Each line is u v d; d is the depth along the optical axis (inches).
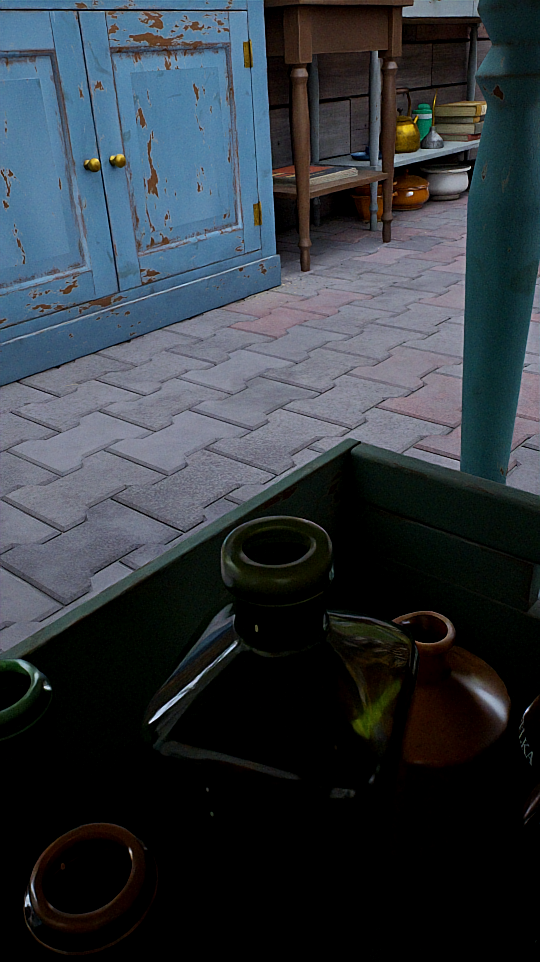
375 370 60.80
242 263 79.72
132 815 14.46
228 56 70.87
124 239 67.46
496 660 16.37
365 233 106.90
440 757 12.93
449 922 15.08
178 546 13.70
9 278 60.36
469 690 13.76
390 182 97.26
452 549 15.93
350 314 74.17
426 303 76.19
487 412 28.99
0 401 59.20
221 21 68.96
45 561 39.58
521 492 14.73
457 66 133.59
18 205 59.04
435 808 13.40
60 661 11.95
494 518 14.93
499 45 23.65
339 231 109.09
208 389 59.18
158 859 15.53
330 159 112.52
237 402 56.63
